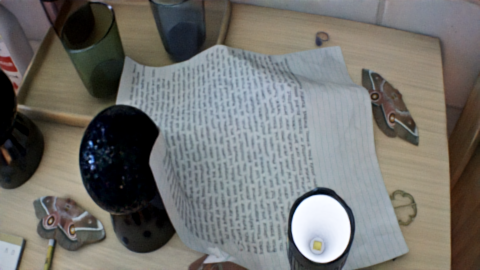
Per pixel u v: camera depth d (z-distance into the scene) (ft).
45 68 1.924
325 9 1.982
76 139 1.725
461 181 1.948
